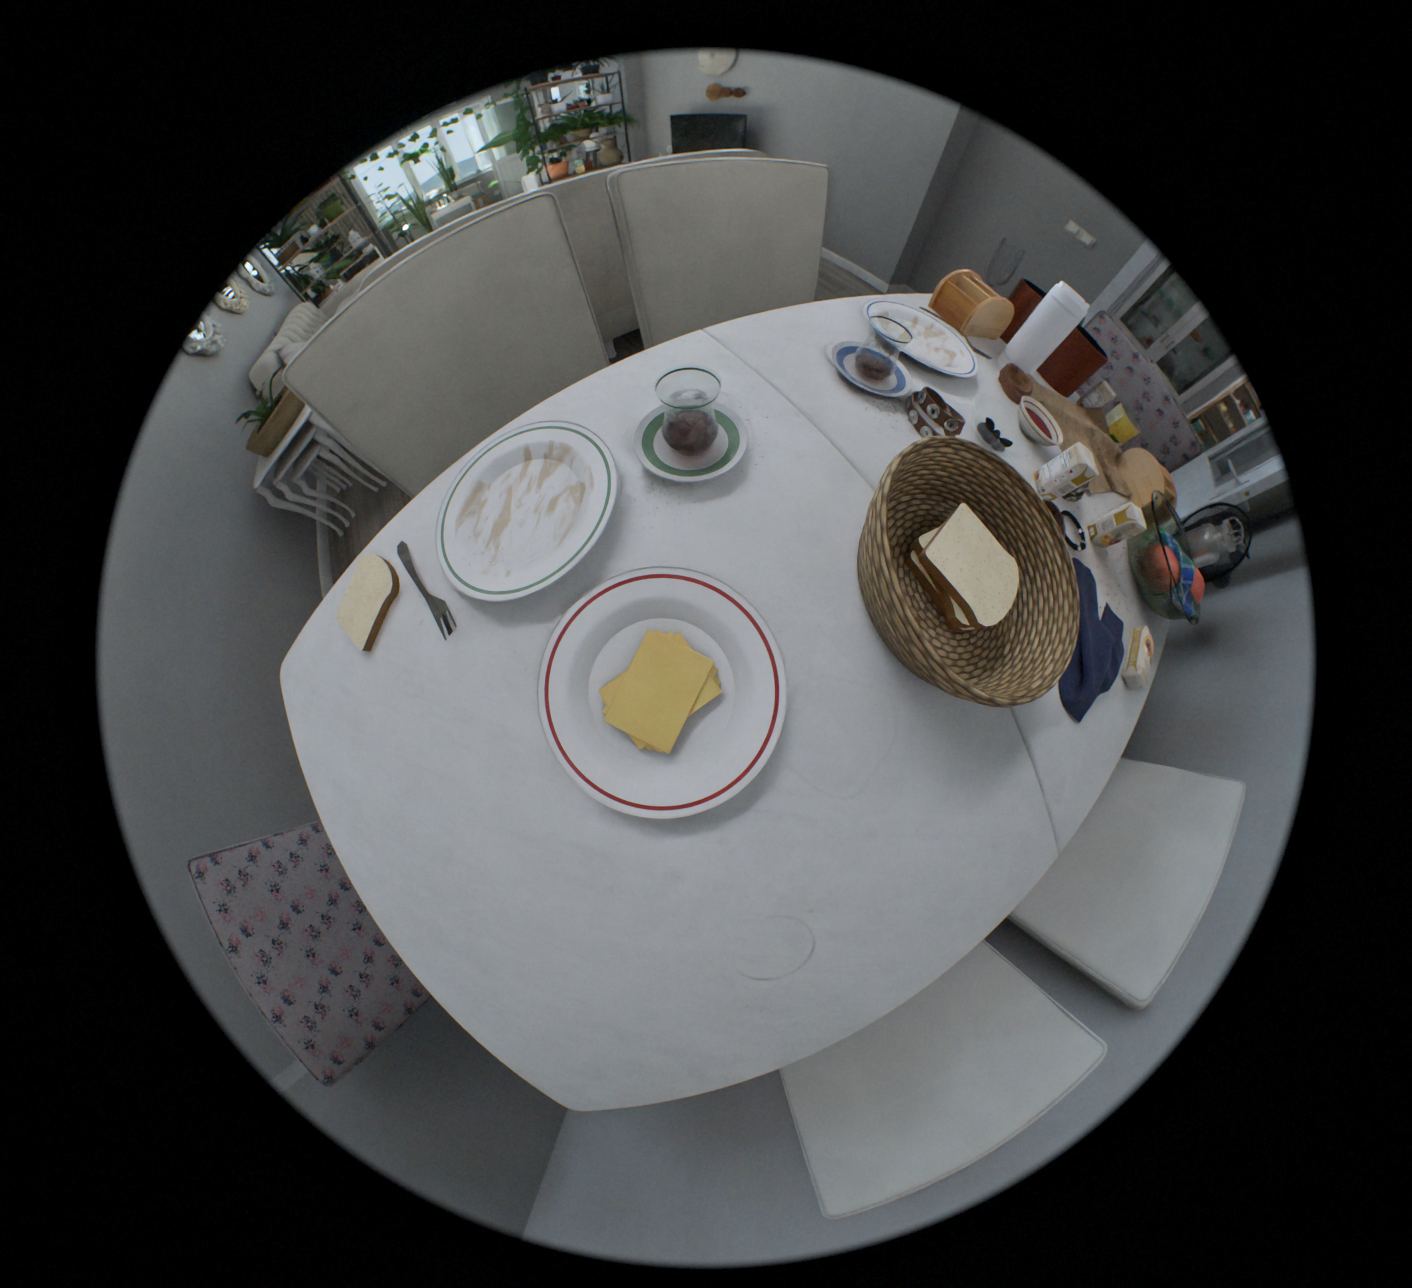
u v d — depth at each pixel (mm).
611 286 827
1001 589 262
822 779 291
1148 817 277
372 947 364
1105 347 275
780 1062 249
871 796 289
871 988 263
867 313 337
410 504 323
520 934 271
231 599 483
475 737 294
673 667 285
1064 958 251
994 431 321
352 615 295
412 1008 335
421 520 320
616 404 333
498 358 390
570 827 286
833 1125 206
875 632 305
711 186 234
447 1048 374
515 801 288
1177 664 468
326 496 926
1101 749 289
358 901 408
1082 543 307
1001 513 283
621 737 290
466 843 282
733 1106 381
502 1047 244
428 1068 278
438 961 261
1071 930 274
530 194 314
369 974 310
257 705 532
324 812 279
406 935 264
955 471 276
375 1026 226
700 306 490
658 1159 240
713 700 294
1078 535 322
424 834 282
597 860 283
